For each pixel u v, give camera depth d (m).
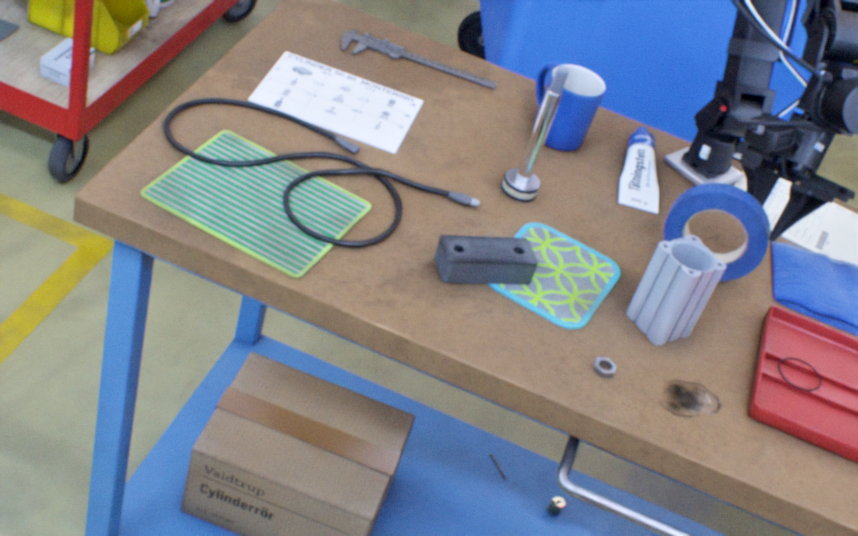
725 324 1.489
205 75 1.628
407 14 3.757
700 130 1.686
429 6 3.832
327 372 2.255
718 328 1.480
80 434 2.237
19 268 2.523
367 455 1.911
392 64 1.767
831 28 1.414
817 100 1.422
